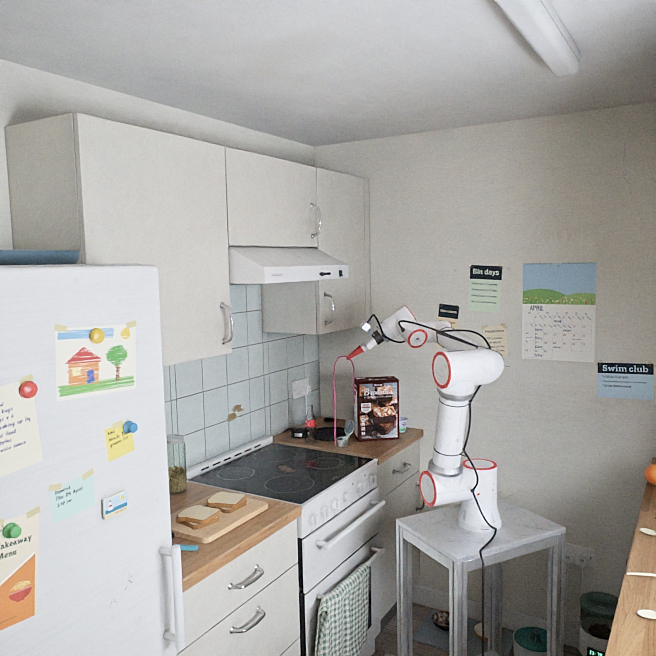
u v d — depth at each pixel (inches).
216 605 71.07
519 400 111.34
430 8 58.87
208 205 82.47
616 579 106.05
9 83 71.50
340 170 124.90
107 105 83.29
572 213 103.73
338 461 103.18
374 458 104.62
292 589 84.63
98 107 82.07
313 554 87.35
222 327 85.78
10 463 47.20
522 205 107.68
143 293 57.90
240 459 105.34
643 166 97.76
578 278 104.12
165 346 76.71
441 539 80.67
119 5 56.72
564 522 109.50
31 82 73.82
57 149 66.81
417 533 82.78
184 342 79.53
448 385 75.83
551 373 108.05
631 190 98.95
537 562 112.65
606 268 101.95
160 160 74.91
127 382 56.63
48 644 50.59
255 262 84.36
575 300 104.71
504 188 108.94
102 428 54.44
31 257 56.89
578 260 103.99
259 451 109.60
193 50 68.98
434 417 119.97
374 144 120.58
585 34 66.62
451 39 67.24
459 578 75.81
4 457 46.77
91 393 53.30
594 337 103.79
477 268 112.75
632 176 98.67
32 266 50.87
